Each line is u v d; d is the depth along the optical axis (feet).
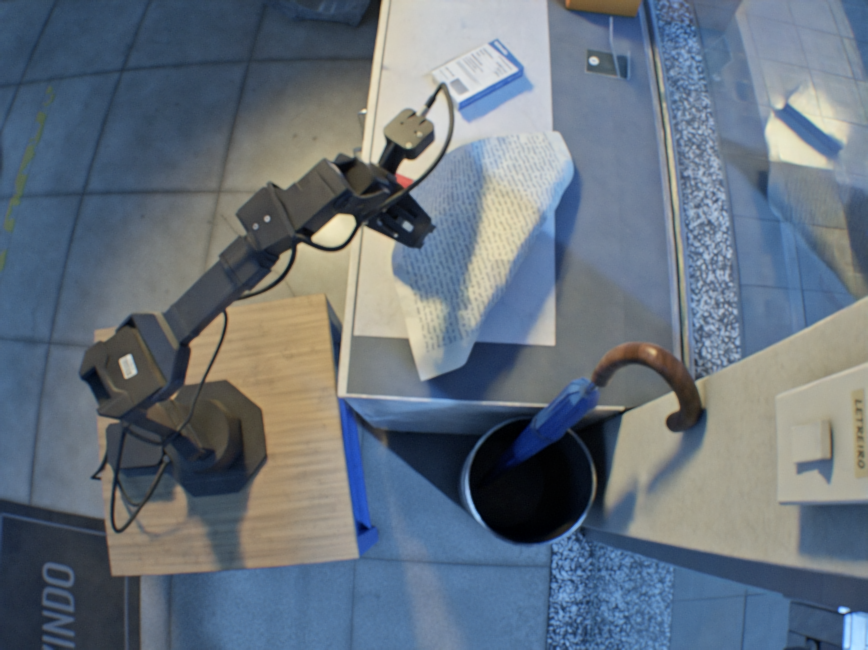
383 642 4.251
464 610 4.322
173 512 3.326
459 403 2.915
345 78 5.542
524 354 2.966
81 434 4.642
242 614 4.289
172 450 3.161
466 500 3.370
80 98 5.554
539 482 4.544
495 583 4.377
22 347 4.838
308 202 1.975
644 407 2.600
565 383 2.929
